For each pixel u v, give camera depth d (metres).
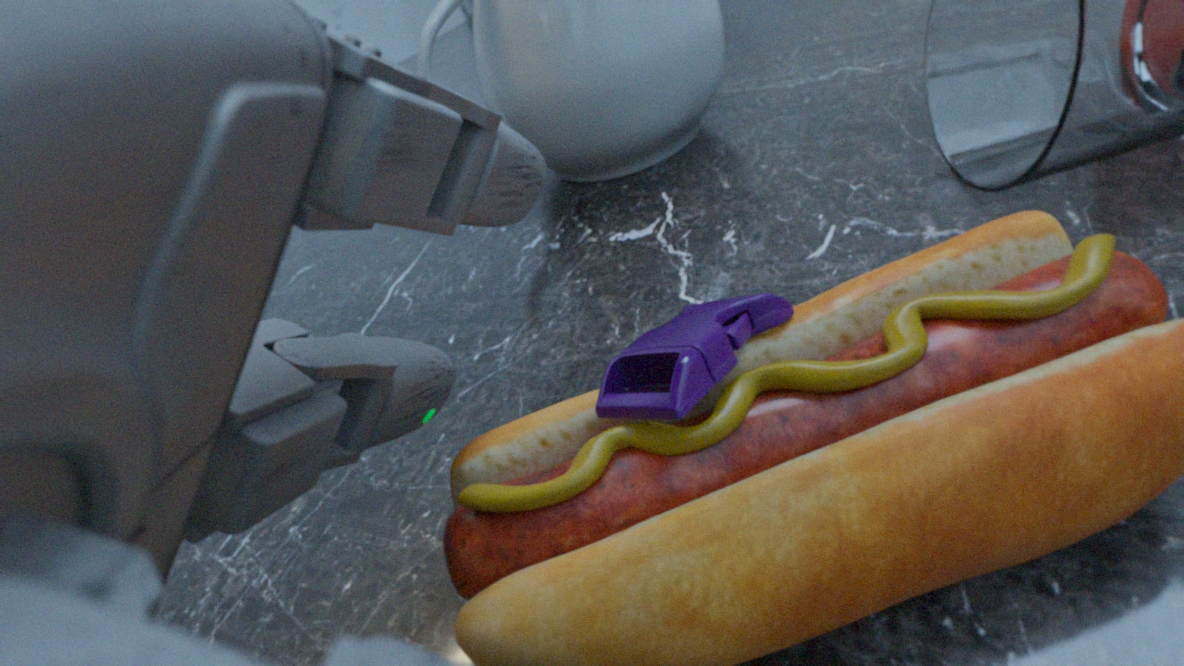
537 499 0.117
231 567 0.197
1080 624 0.115
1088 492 0.106
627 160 0.317
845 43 0.374
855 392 0.118
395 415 0.145
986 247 0.134
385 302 0.305
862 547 0.106
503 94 0.302
